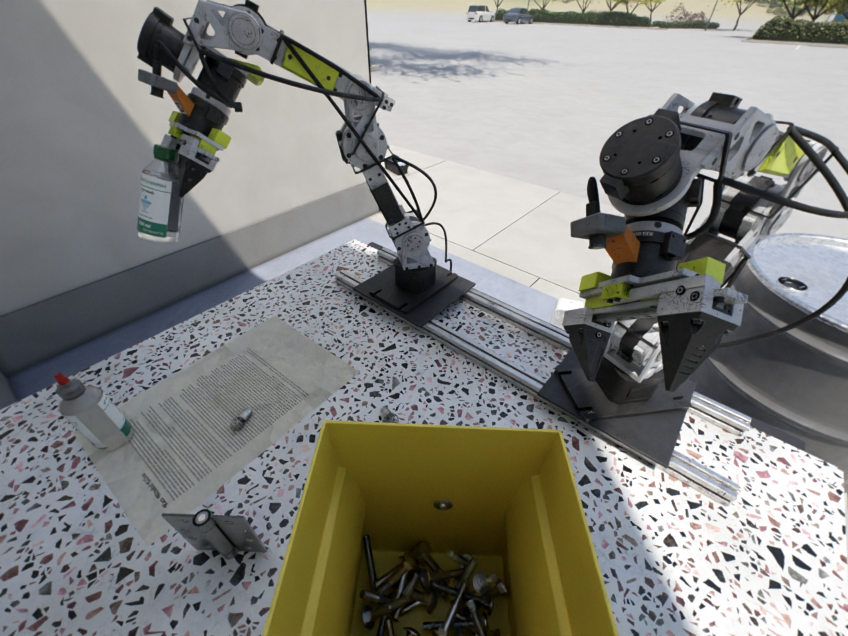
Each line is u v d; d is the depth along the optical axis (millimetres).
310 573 308
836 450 1068
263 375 774
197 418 692
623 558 528
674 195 341
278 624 245
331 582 329
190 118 581
